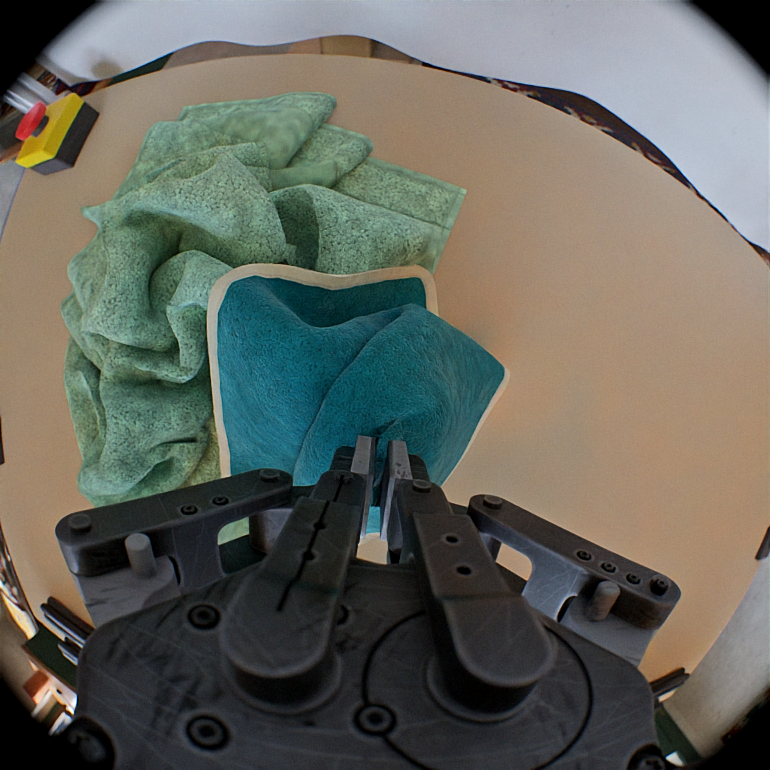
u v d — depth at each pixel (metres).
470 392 0.186
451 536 0.059
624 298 0.216
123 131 0.177
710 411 0.232
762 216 0.165
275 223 0.150
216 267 0.140
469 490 0.225
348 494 0.079
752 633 0.914
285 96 0.175
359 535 0.088
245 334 0.133
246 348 0.135
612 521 0.236
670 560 0.249
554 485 0.228
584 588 0.055
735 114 0.097
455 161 0.200
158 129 0.164
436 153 0.198
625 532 0.239
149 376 0.161
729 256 0.216
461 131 0.197
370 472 0.096
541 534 0.069
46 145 0.125
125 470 0.145
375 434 0.133
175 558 0.053
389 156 0.197
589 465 0.228
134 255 0.129
